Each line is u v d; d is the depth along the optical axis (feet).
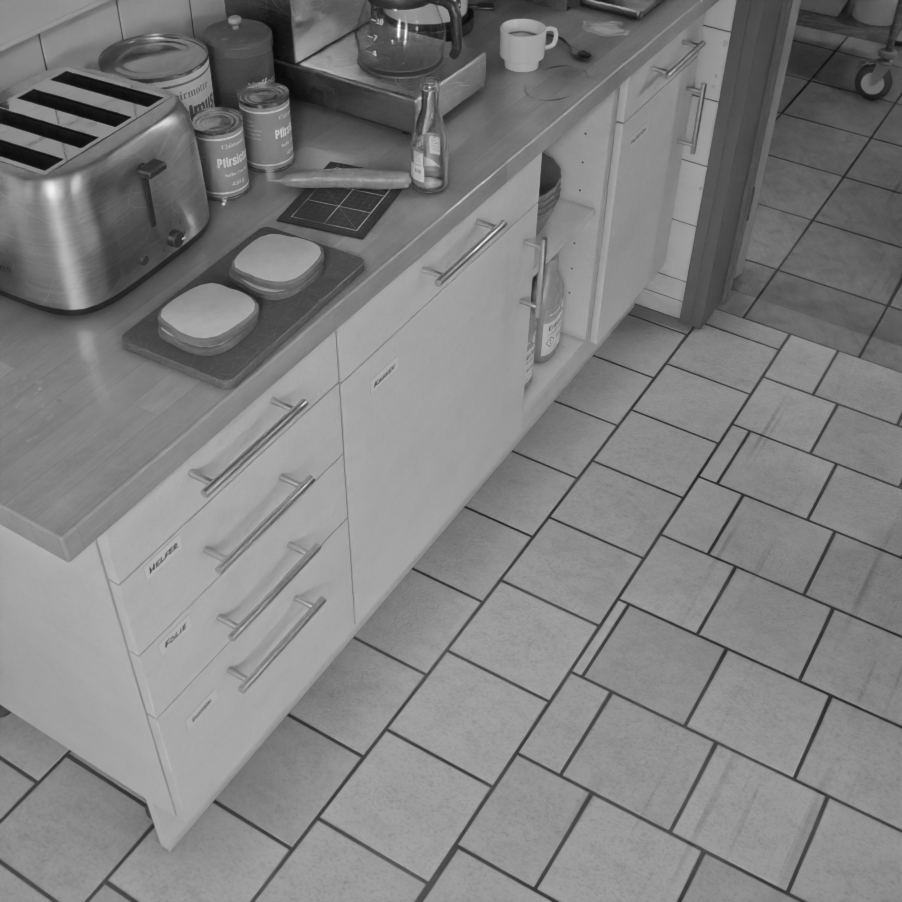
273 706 6.008
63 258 4.495
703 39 8.080
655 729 6.654
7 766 6.400
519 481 8.165
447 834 6.146
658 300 9.627
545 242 6.535
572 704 6.776
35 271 4.559
